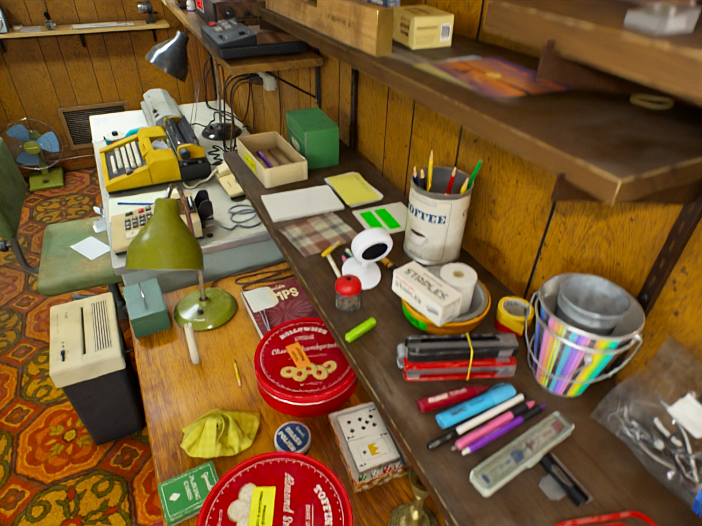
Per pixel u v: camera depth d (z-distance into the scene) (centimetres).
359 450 98.5
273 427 104.7
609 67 28.6
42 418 180.2
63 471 164.1
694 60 24.5
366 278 80.4
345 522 75.5
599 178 36.9
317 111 119.0
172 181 169.2
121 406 165.0
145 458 168.3
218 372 116.3
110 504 155.7
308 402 103.6
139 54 317.3
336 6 71.8
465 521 50.7
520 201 76.2
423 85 55.0
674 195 48.7
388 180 114.0
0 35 268.5
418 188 79.0
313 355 111.9
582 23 29.6
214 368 117.3
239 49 120.2
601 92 52.4
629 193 36.7
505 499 52.7
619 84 36.2
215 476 92.9
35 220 285.9
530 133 43.0
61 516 152.5
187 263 97.5
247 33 120.9
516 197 76.8
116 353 151.4
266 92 185.9
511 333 71.7
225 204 161.1
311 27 81.5
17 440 172.9
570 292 61.5
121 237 138.8
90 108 321.4
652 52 26.2
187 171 169.6
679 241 53.8
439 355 62.8
